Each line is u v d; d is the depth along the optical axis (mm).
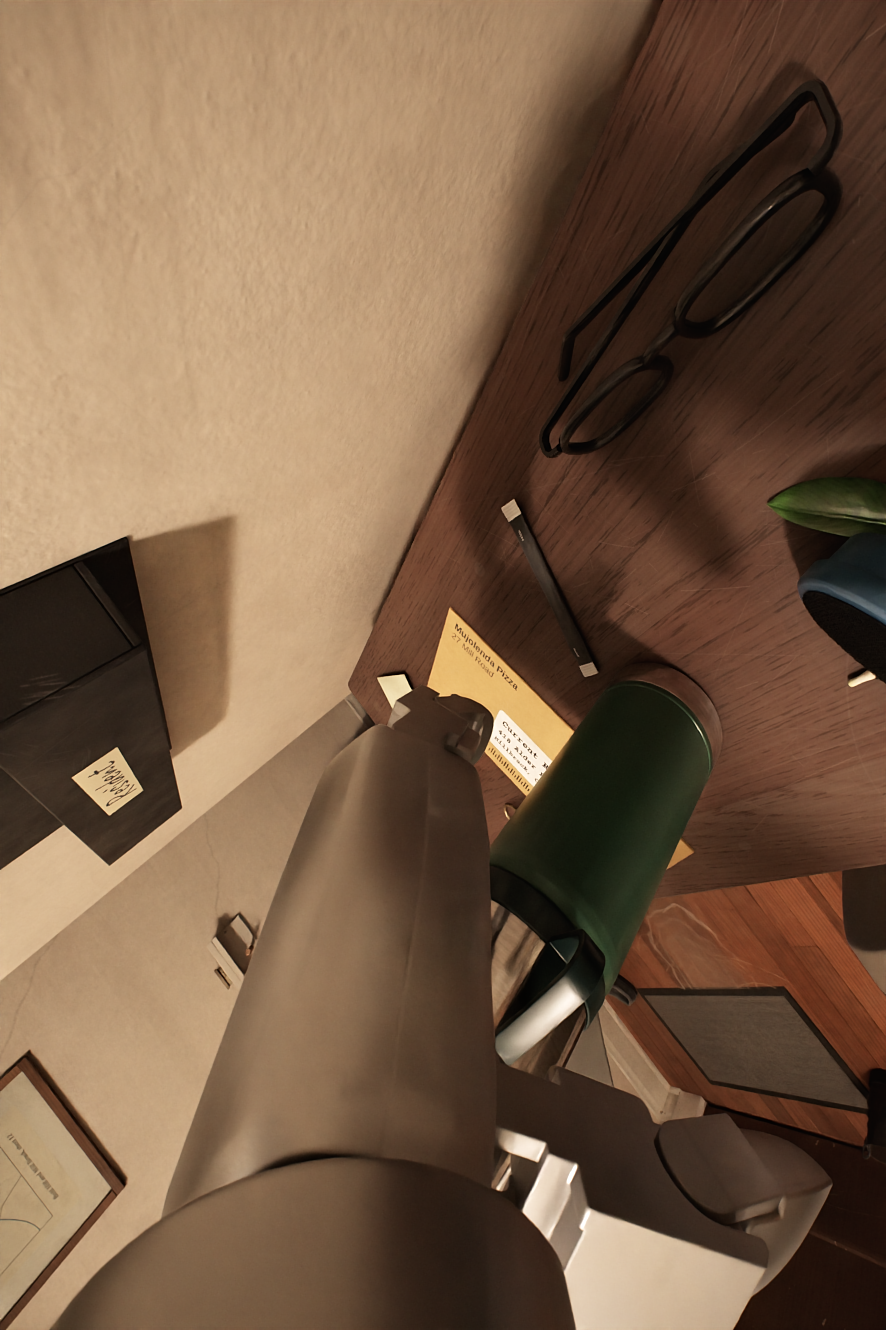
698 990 1834
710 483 234
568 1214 80
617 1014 2339
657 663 299
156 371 185
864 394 186
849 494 198
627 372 200
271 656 481
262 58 141
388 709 553
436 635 430
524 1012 167
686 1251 78
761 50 163
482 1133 64
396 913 76
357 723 2303
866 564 167
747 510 230
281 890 83
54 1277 1363
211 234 165
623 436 250
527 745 418
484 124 215
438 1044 67
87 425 180
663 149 190
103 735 246
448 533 362
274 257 187
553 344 250
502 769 459
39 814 359
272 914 80
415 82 179
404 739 115
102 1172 1453
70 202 133
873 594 158
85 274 147
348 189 190
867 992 1350
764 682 263
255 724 604
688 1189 86
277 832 1994
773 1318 1523
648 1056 2339
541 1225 82
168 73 129
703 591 261
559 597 318
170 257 161
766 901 1427
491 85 204
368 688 560
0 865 371
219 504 265
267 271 189
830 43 154
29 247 133
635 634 300
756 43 163
